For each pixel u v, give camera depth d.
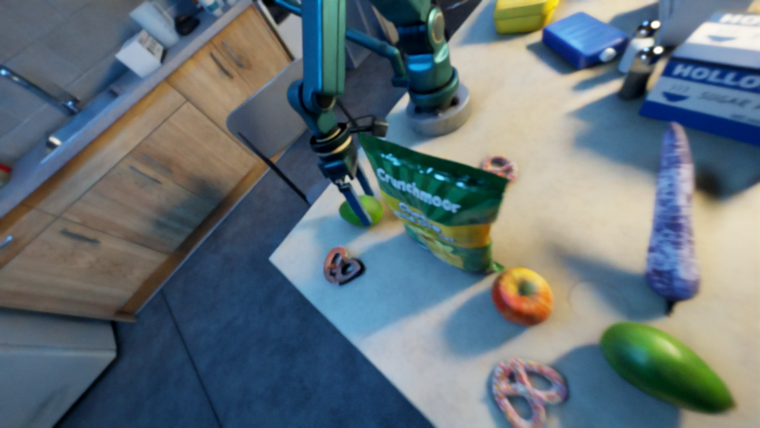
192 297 1.691
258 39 1.658
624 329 0.284
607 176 0.424
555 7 0.690
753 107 0.346
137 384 1.493
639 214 0.381
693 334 0.301
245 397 1.220
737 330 0.290
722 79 0.350
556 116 0.518
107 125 1.288
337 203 0.617
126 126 1.368
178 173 1.618
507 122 0.555
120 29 1.600
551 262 0.391
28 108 1.466
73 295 1.473
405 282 0.458
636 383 0.268
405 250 0.489
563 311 0.356
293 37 1.987
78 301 1.500
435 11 0.443
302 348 1.239
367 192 0.540
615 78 0.513
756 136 0.364
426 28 0.445
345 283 0.500
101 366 1.574
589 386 0.310
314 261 0.555
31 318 1.471
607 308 0.340
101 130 1.280
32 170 1.237
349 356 1.142
